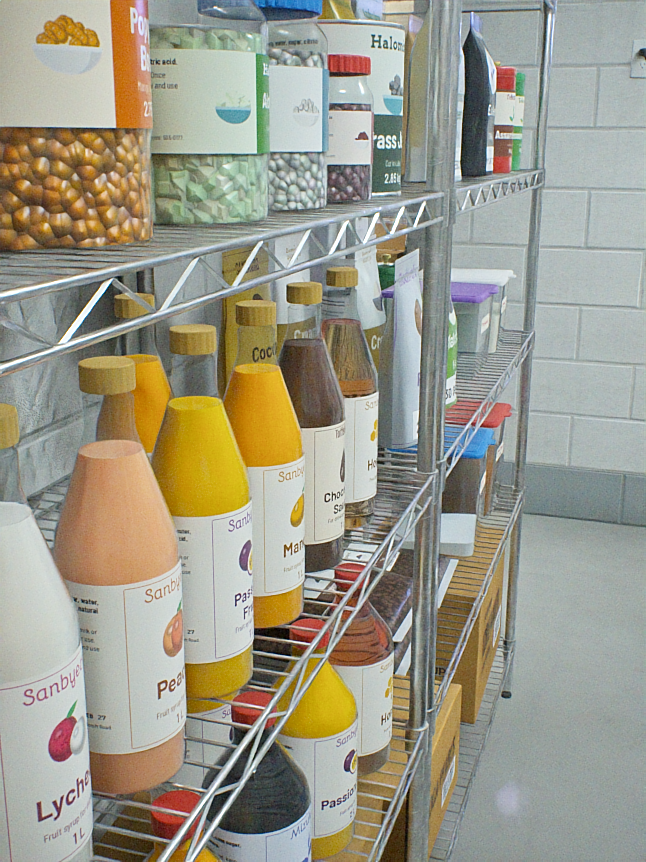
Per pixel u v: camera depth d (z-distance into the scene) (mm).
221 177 693
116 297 884
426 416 1303
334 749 1130
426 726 1435
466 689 2146
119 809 1582
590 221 3495
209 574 755
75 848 565
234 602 773
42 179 522
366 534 2878
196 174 687
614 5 3298
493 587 2270
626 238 3473
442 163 1218
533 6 3373
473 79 1708
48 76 508
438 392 1303
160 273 1550
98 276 479
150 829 1373
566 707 2532
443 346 1329
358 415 1094
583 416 3677
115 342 1439
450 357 1638
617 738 2402
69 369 1330
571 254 3543
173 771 687
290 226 730
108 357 642
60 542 638
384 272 2265
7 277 465
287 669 1151
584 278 3550
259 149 710
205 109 675
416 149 1461
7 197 520
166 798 844
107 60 527
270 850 972
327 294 2117
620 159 3414
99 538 624
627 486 3694
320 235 2269
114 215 551
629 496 3702
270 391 857
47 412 1290
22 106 508
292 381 969
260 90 702
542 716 2491
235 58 677
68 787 552
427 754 1498
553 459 3753
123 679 645
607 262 3513
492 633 2329
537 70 3421
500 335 2134
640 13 3281
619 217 3462
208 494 741
